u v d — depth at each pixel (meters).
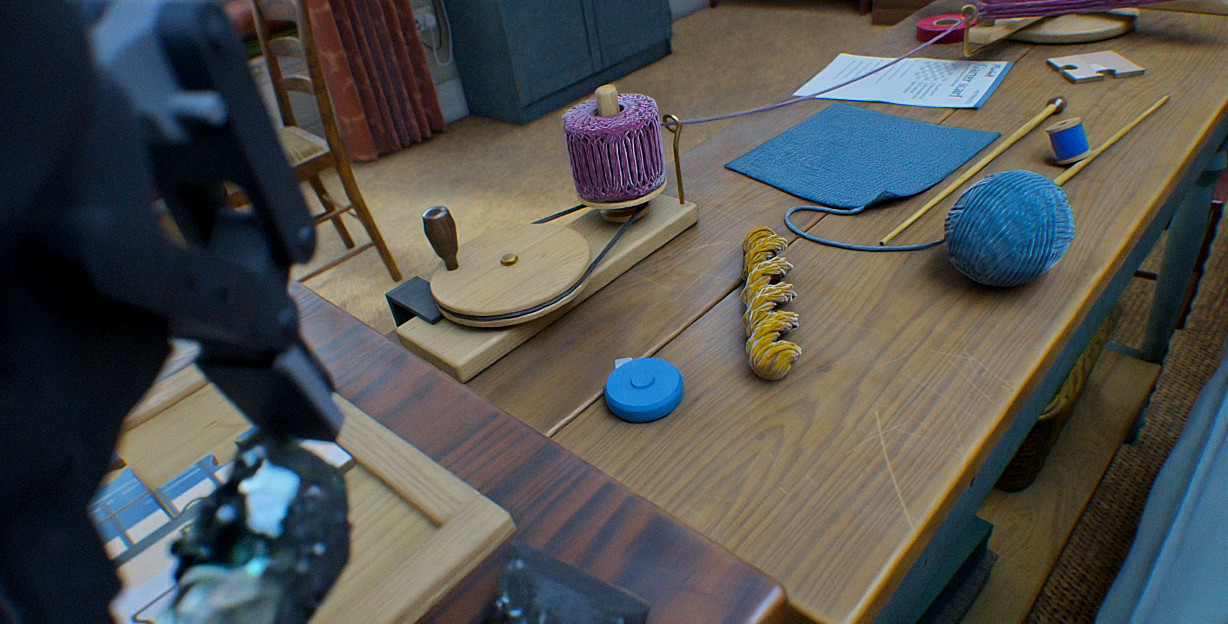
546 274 0.565
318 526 0.173
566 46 3.272
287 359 0.167
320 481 0.180
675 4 4.280
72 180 0.108
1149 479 1.281
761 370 0.478
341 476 0.193
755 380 0.494
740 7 4.324
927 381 0.467
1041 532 1.021
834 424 0.450
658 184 0.631
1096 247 0.554
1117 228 0.570
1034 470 1.069
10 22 0.070
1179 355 1.509
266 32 2.142
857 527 0.387
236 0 3.463
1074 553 1.191
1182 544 0.266
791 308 0.553
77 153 0.079
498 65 3.161
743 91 3.170
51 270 0.102
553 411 0.500
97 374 0.114
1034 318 0.500
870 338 0.510
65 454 0.099
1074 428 1.160
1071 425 1.165
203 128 0.142
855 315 0.534
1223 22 0.880
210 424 0.407
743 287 0.585
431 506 0.322
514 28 3.048
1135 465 1.309
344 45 2.960
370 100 3.063
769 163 0.753
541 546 0.308
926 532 0.391
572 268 0.566
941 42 0.972
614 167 0.604
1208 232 1.442
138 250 0.110
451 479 0.334
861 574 0.365
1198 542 0.259
